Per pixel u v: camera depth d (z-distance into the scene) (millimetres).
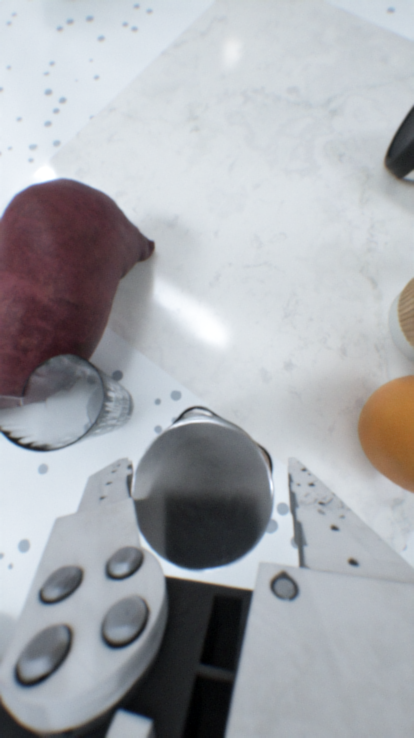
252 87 254
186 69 261
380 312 204
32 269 132
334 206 224
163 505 79
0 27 282
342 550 56
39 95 261
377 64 255
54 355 146
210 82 257
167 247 221
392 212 222
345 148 236
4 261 133
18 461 190
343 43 262
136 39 273
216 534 77
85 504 81
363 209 223
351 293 208
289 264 215
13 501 185
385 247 215
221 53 264
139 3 283
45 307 134
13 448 192
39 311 134
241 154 238
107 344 206
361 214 222
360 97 247
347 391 193
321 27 267
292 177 232
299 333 203
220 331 205
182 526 78
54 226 136
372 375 194
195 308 210
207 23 273
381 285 209
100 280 155
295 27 268
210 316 208
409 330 177
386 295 207
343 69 255
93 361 204
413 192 225
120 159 241
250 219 224
